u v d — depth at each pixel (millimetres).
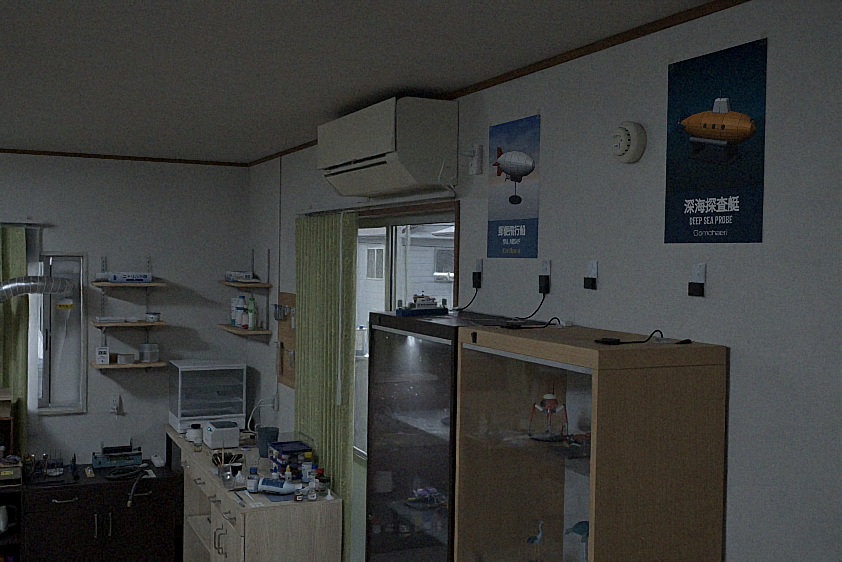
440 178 3048
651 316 2158
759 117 1853
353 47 2462
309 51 2519
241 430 5321
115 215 5343
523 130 2690
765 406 1835
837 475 1676
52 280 4948
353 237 3859
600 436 1784
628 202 2240
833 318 1687
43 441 5209
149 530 4872
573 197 2455
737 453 1904
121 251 5363
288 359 4804
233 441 4816
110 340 5351
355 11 2098
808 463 1737
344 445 3893
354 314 3865
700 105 2009
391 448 2908
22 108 3623
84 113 3726
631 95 2232
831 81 1694
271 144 4669
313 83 2988
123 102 3435
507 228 2772
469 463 2324
